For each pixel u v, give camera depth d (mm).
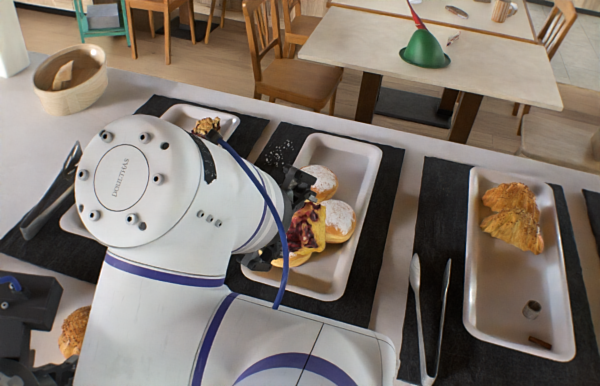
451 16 2692
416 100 3443
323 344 317
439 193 1011
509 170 1108
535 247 872
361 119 2647
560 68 4157
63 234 836
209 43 3935
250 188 410
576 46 4624
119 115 1152
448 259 866
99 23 3613
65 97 1098
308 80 2615
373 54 2239
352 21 2540
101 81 1197
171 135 326
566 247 915
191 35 3844
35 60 1337
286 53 3208
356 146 1091
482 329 750
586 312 795
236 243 422
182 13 3991
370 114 2612
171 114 1128
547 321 771
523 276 843
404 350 716
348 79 3647
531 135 2358
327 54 2199
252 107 1232
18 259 789
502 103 3548
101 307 357
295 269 813
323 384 254
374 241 886
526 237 871
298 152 1085
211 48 3865
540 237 884
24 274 441
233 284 784
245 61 3738
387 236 908
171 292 352
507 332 749
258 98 2633
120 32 3659
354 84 3592
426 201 987
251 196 410
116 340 346
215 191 353
